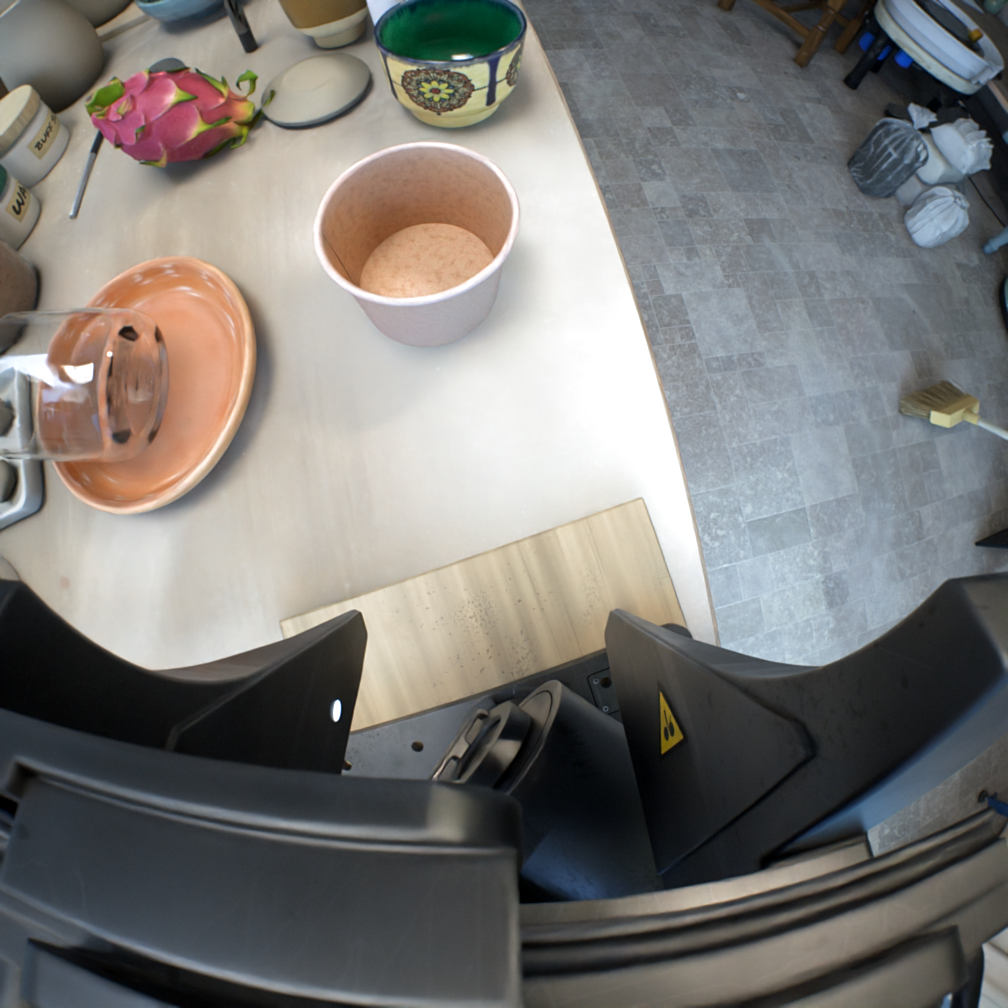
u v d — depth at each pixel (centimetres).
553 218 30.2
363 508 27.9
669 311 120.1
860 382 121.1
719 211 124.3
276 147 30.1
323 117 29.5
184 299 27.9
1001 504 120.5
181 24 31.8
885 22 99.5
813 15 141.6
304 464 28.0
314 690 10.0
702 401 118.1
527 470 28.5
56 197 29.2
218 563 27.2
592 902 5.7
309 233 29.4
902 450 119.9
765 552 115.2
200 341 27.6
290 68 28.8
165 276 27.0
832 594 114.9
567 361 29.2
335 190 22.3
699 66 131.4
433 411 28.6
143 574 26.9
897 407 121.1
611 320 29.6
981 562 118.1
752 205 125.2
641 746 11.3
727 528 115.3
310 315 28.9
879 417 120.5
